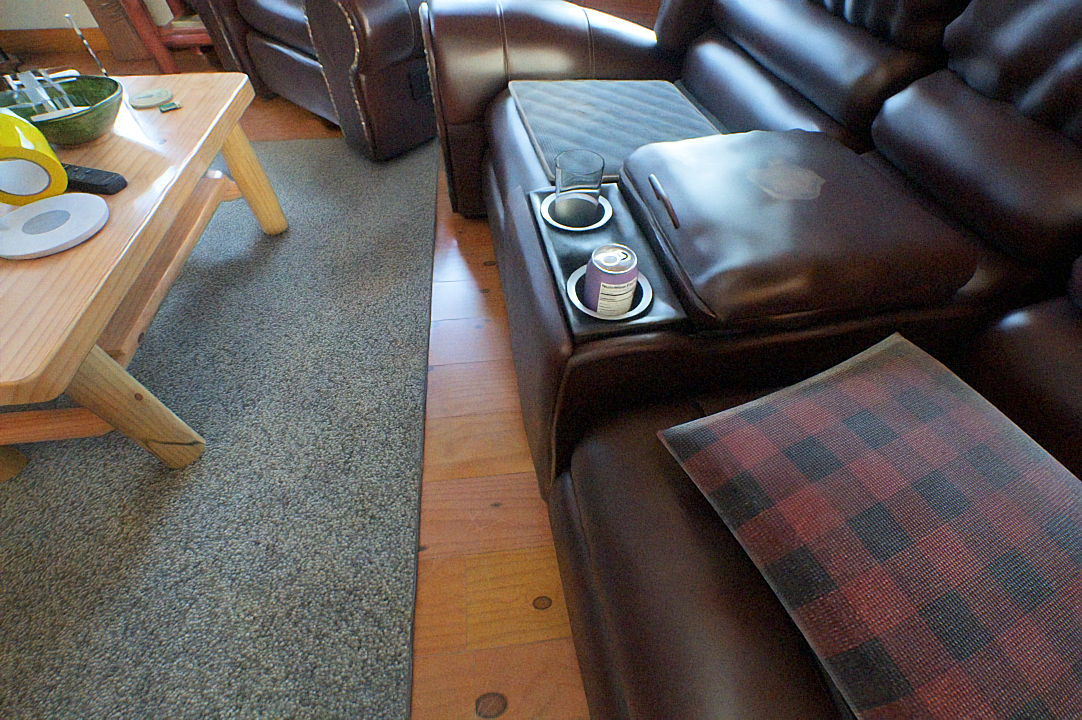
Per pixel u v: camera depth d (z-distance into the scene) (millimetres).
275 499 994
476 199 1525
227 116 1196
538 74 1266
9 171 898
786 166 679
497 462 1063
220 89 1257
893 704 341
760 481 431
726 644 434
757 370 657
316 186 1759
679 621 454
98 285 773
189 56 2595
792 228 581
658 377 617
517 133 1076
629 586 495
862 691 355
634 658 468
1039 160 587
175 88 1259
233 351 1250
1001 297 652
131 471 1032
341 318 1329
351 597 876
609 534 534
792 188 638
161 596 875
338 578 897
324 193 1730
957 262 577
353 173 1819
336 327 1307
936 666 343
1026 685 336
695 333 616
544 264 632
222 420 1116
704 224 602
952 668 342
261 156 1895
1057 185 567
